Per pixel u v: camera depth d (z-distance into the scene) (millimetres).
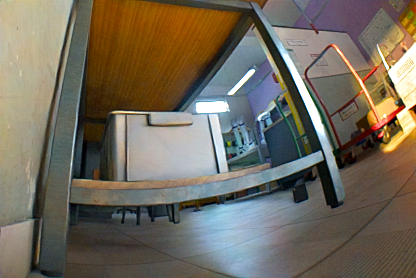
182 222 968
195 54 1014
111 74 1114
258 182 309
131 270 215
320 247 105
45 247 198
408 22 1657
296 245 148
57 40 463
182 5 770
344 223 129
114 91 1231
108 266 237
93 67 1075
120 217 1940
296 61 2329
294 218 310
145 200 288
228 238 349
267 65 5354
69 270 199
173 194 298
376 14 2366
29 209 238
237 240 305
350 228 105
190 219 1082
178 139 459
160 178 385
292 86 520
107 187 325
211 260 214
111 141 460
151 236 580
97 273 197
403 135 467
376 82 2076
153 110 1412
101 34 921
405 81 693
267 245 202
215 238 386
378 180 203
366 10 2613
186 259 249
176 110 1378
